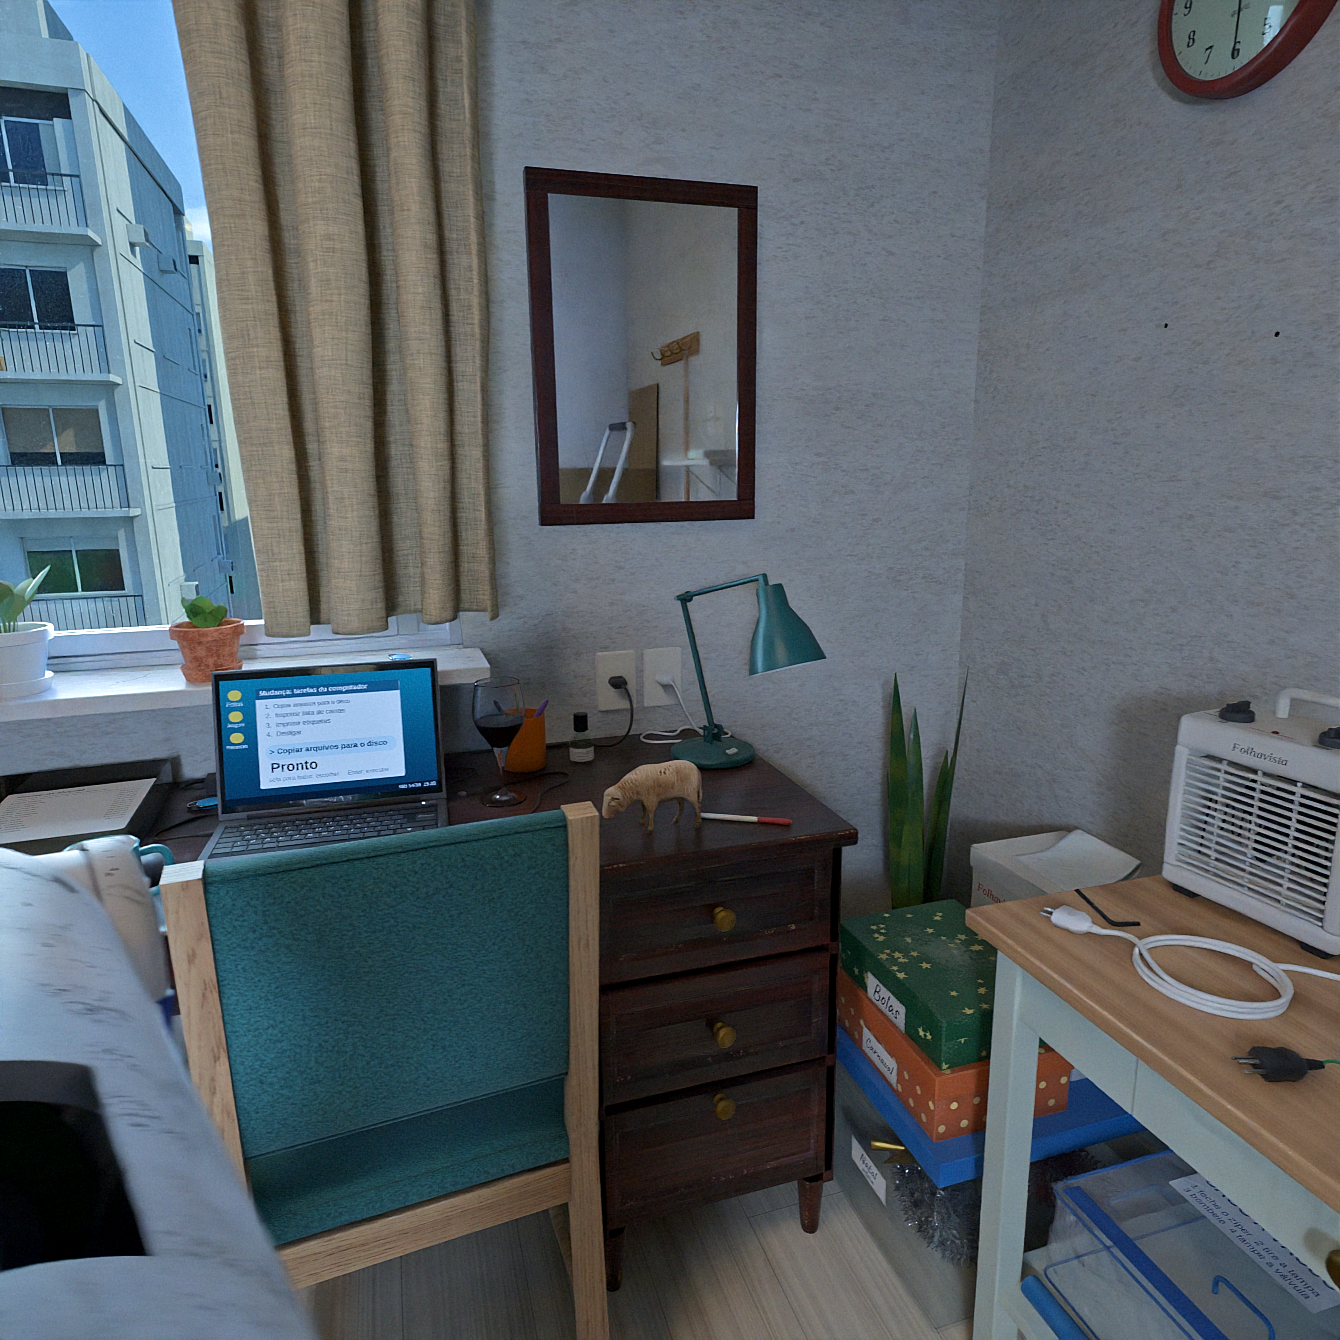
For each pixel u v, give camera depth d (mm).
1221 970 1036
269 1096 952
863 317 1859
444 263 1457
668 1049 1378
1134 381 1562
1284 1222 818
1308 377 1277
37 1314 106
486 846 960
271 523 1328
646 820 1408
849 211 1805
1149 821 1605
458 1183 1086
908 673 2067
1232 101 1357
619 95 1632
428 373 1381
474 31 1352
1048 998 1096
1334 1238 775
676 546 1836
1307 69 1251
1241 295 1364
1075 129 1648
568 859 1001
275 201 1349
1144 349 1537
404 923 945
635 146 1658
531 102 1591
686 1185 1446
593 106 1623
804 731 2014
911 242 1858
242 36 1217
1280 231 1301
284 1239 1019
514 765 1630
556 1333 1389
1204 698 1477
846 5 1723
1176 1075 875
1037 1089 1385
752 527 1878
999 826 2007
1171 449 1500
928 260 1877
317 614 1471
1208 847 1231
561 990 1053
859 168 1793
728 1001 1400
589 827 995
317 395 1315
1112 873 1524
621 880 1264
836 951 1436
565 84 1602
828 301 1829
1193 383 1452
